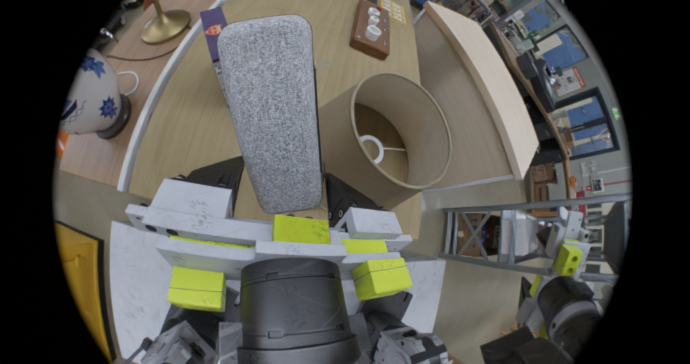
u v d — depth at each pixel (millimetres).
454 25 597
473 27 718
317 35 384
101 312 490
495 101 590
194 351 145
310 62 100
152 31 267
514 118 665
